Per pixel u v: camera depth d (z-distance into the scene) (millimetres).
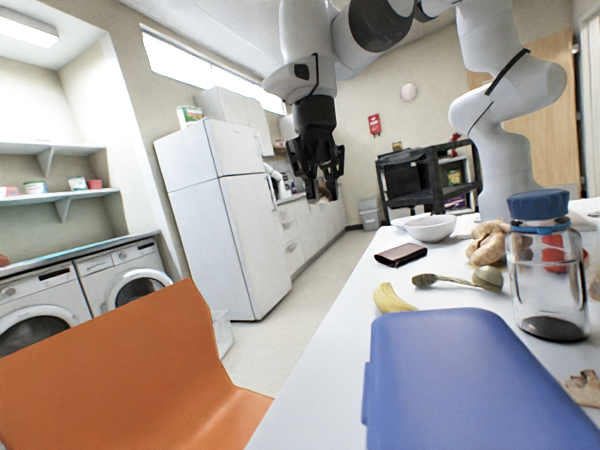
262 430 290
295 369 375
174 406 647
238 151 2180
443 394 196
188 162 2084
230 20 2647
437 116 4092
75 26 1921
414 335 269
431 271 595
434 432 171
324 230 3859
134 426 586
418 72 4069
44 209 2134
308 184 454
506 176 735
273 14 2704
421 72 4054
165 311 688
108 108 2210
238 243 2057
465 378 205
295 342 1779
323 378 346
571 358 295
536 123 3525
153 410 618
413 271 618
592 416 235
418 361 233
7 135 2019
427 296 491
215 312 1962
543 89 643
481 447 157
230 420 672
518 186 728
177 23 2528
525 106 679
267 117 4018
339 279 2722
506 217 749
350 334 429
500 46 664
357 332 430
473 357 224
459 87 3908
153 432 603
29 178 2085
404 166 2279
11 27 1740
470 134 789
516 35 666
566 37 3261
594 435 154
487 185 784
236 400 717
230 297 2214
